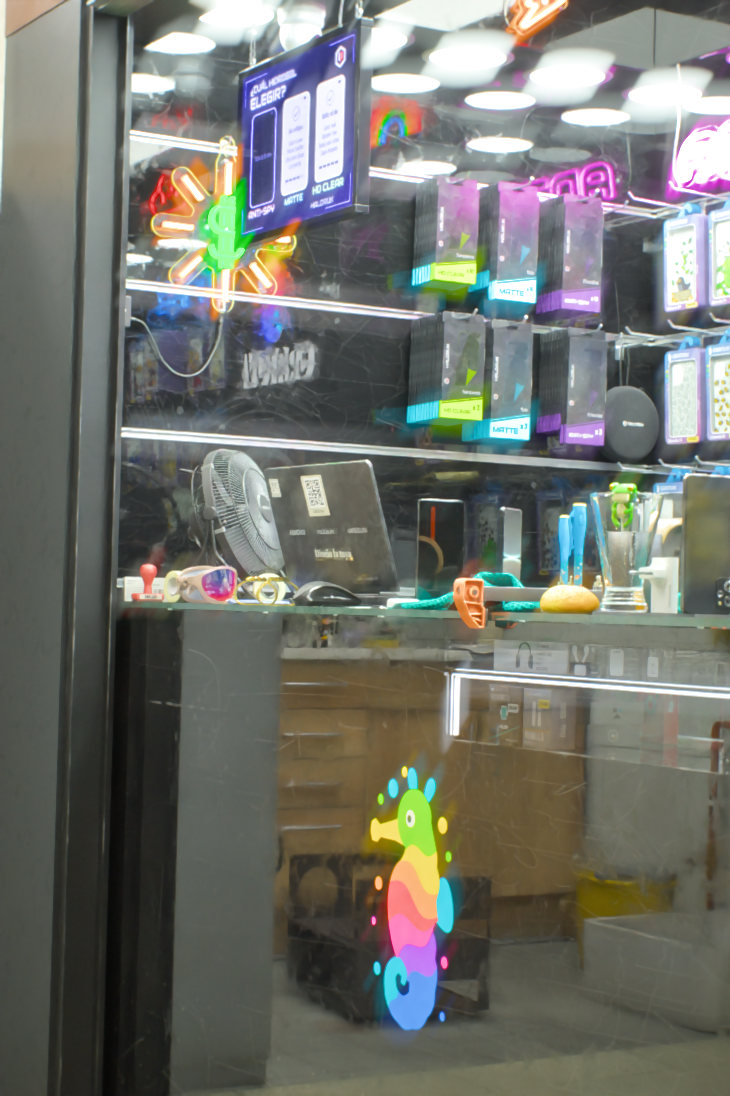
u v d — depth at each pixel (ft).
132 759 12.059
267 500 12.483
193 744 11.370
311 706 10.244
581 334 14.429
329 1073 9.955
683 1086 7.696
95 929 12.114
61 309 12.223
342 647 10.001
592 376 14.453
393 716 9.571
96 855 12.125
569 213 14.413
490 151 14.503
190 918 11.321
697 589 7.882
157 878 11.704
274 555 12.749
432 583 10.151
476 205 14.052
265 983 10.548
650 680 8.108
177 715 11.559
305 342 13.732
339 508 10.687
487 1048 8.810
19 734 12.547
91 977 12.100
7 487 12.879
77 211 12.123
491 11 13.512
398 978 9.448
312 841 10.184
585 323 14.905
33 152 12.712
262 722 10.683
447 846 9.137
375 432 13.999
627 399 14.846
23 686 12.520
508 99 14.586
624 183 15.099
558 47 13.783
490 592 8.894
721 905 7.550
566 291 14.410
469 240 14.028
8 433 12.900
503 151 14.559
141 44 13.153
